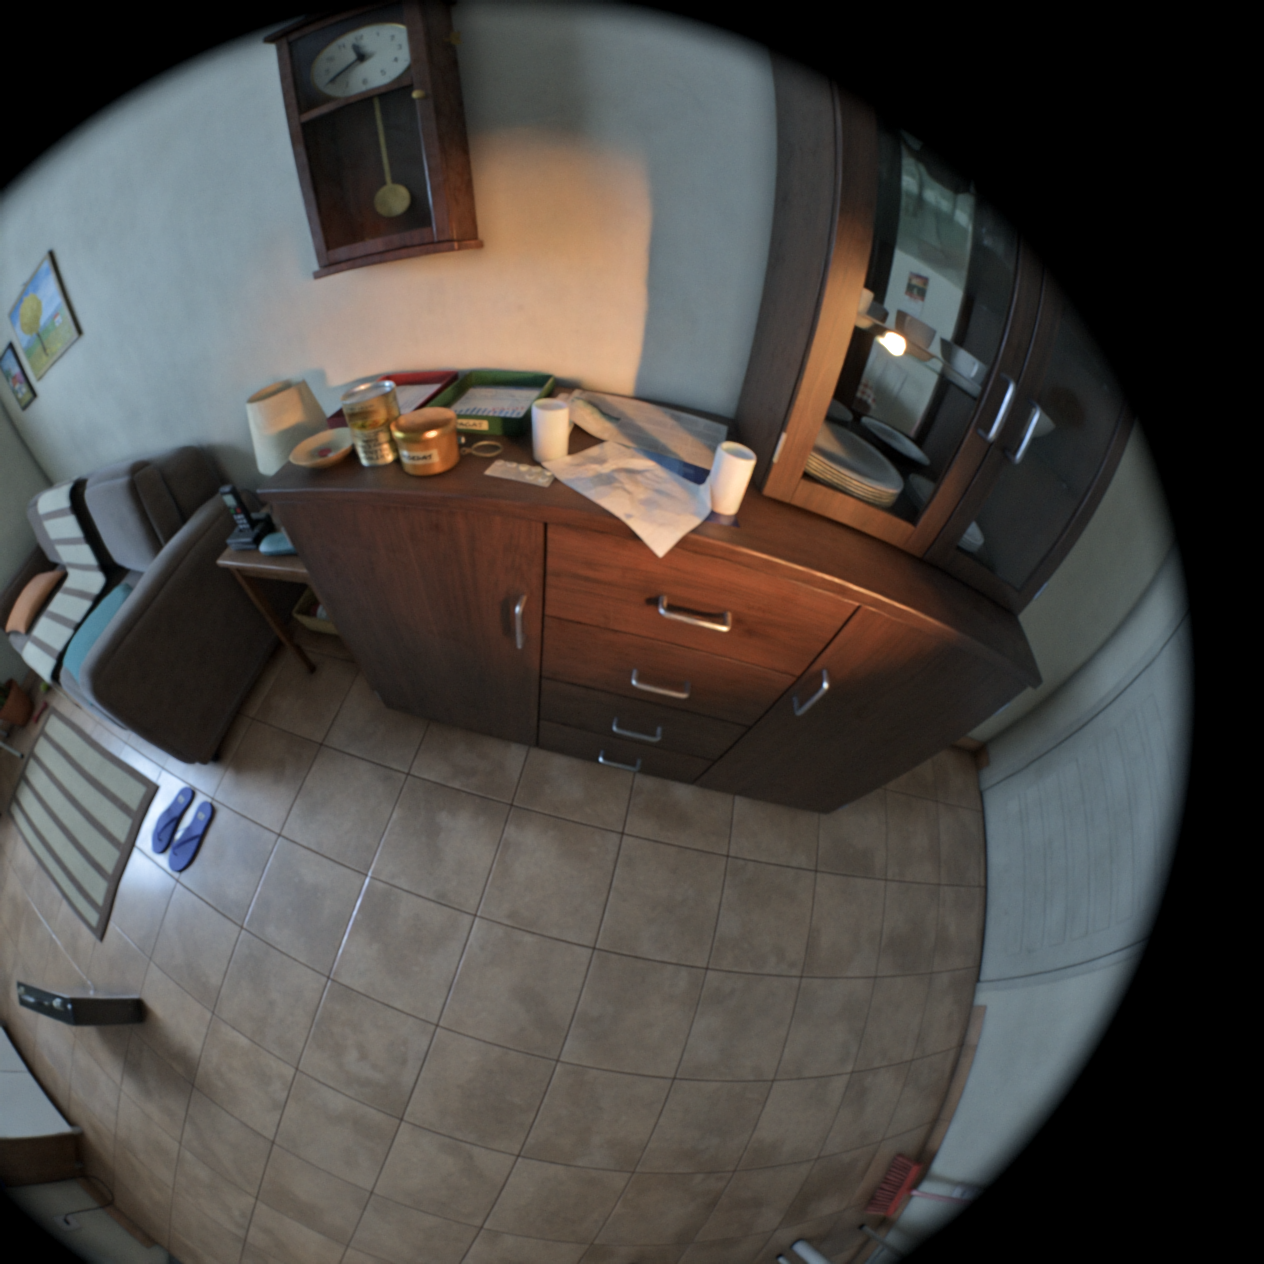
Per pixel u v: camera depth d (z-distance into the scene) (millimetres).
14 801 1191
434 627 785
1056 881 357
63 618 1136
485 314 599
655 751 937
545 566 588
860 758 673
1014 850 626
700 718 760
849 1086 545
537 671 805
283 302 608
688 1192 481
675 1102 667
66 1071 561
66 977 802
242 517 877
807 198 145
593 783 1152
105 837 1113
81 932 914
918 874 842
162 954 915
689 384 605
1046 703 593
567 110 187
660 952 897
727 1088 660
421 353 702
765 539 425
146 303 555
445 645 828
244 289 568
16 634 1209
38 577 1282
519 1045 806
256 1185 503
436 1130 679
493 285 541
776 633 512
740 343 493
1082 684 396
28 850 1069
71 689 969
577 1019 831
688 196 289
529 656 770
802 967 801
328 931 980
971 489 271
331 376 784
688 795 1106
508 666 823
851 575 391
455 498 498
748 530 434
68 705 1476
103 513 922
